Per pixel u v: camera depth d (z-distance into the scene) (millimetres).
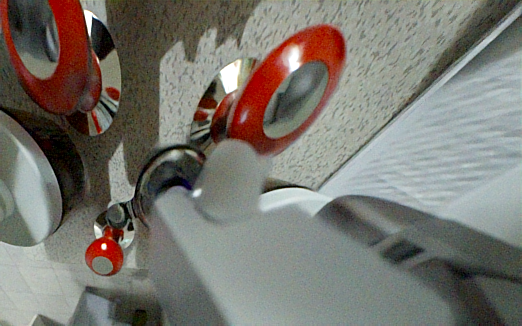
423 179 101
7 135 88
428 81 108
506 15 84
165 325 1568
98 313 1435
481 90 89
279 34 102
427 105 105
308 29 60
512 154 80
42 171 102
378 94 114
